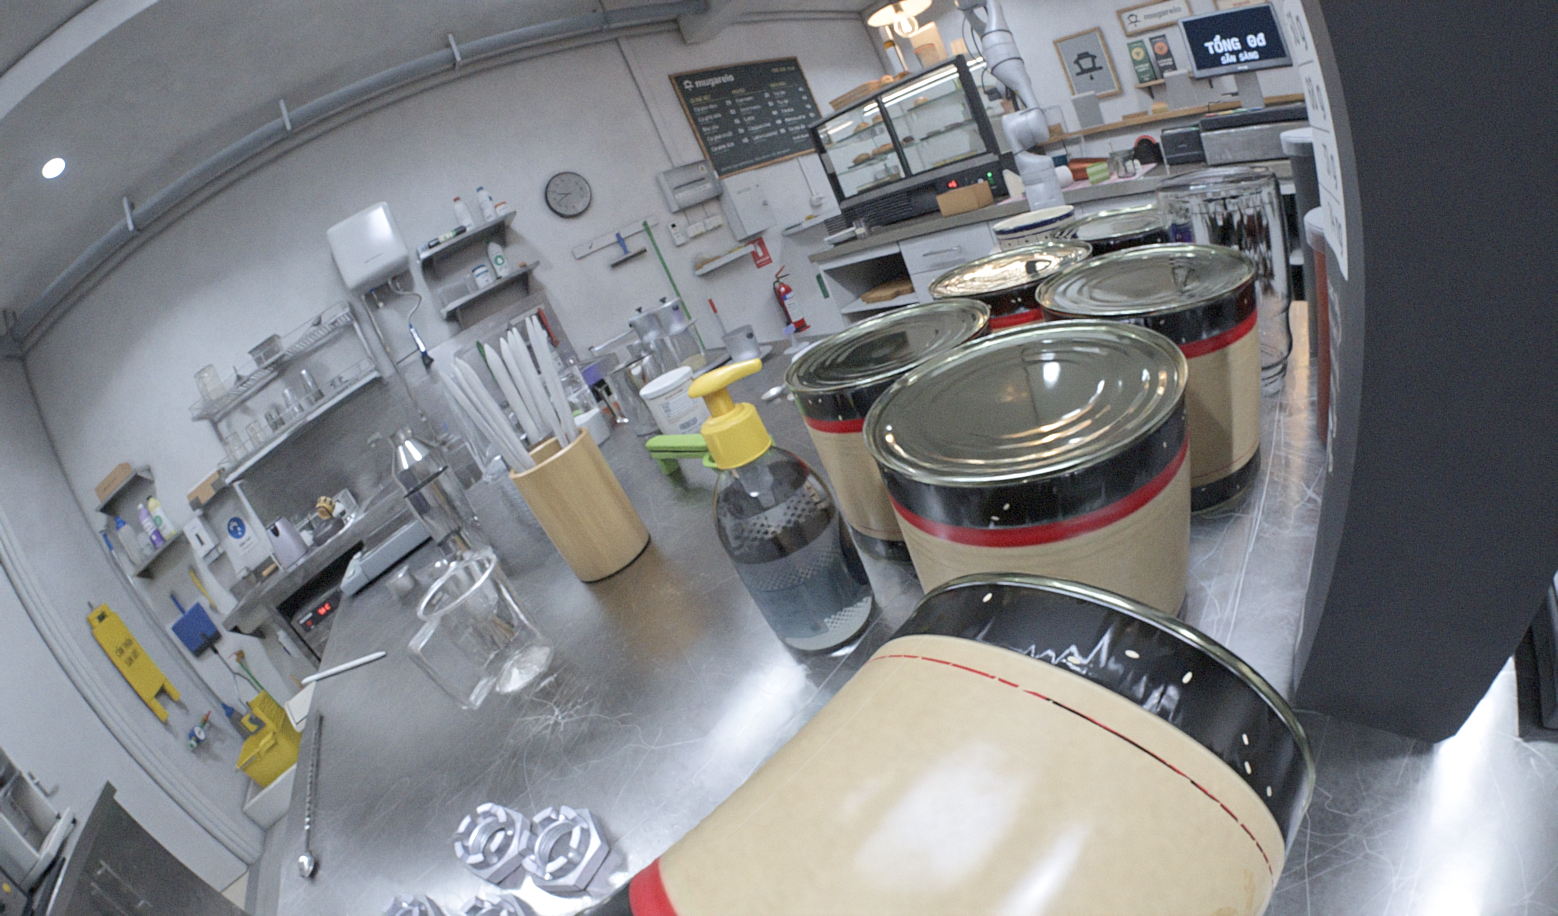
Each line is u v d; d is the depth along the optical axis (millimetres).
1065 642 89
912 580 314
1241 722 67
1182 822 58
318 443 1992
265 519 1806
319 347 1958
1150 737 69
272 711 1599
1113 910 50
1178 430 152
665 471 632
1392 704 97
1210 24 990
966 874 60
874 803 76
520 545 628
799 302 3865
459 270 2398
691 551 450
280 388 1837
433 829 242
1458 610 72
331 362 2009
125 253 1082
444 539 562
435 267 2256
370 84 1607
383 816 258
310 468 1969
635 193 2989
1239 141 1008
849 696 112
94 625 844
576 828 207
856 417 284
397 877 206
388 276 2037
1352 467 94
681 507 537
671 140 3067
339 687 461
